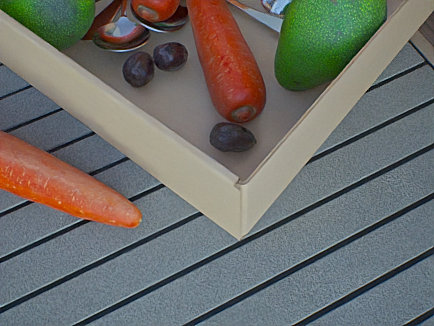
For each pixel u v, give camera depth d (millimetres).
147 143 337
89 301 341
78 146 395
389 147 390
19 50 374
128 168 385
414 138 394
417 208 368
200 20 406
